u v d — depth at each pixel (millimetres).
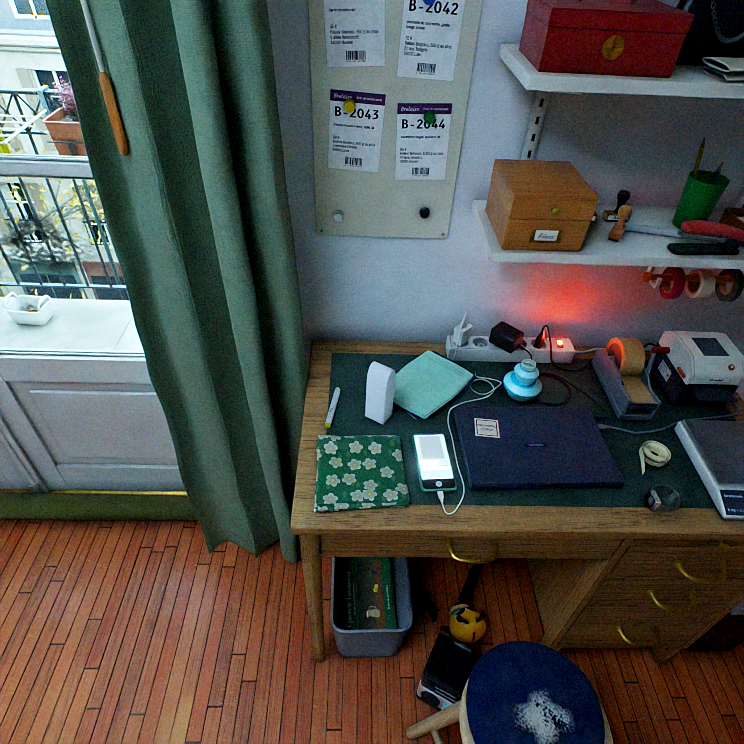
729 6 812
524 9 914
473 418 1160
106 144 875
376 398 1125
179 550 1729
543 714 983
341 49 945
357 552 1070
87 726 1360
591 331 1399
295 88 993
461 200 1147
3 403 1563
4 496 1779
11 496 1780
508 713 985
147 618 1566
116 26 714
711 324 1388
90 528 1774
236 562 1706
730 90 786
